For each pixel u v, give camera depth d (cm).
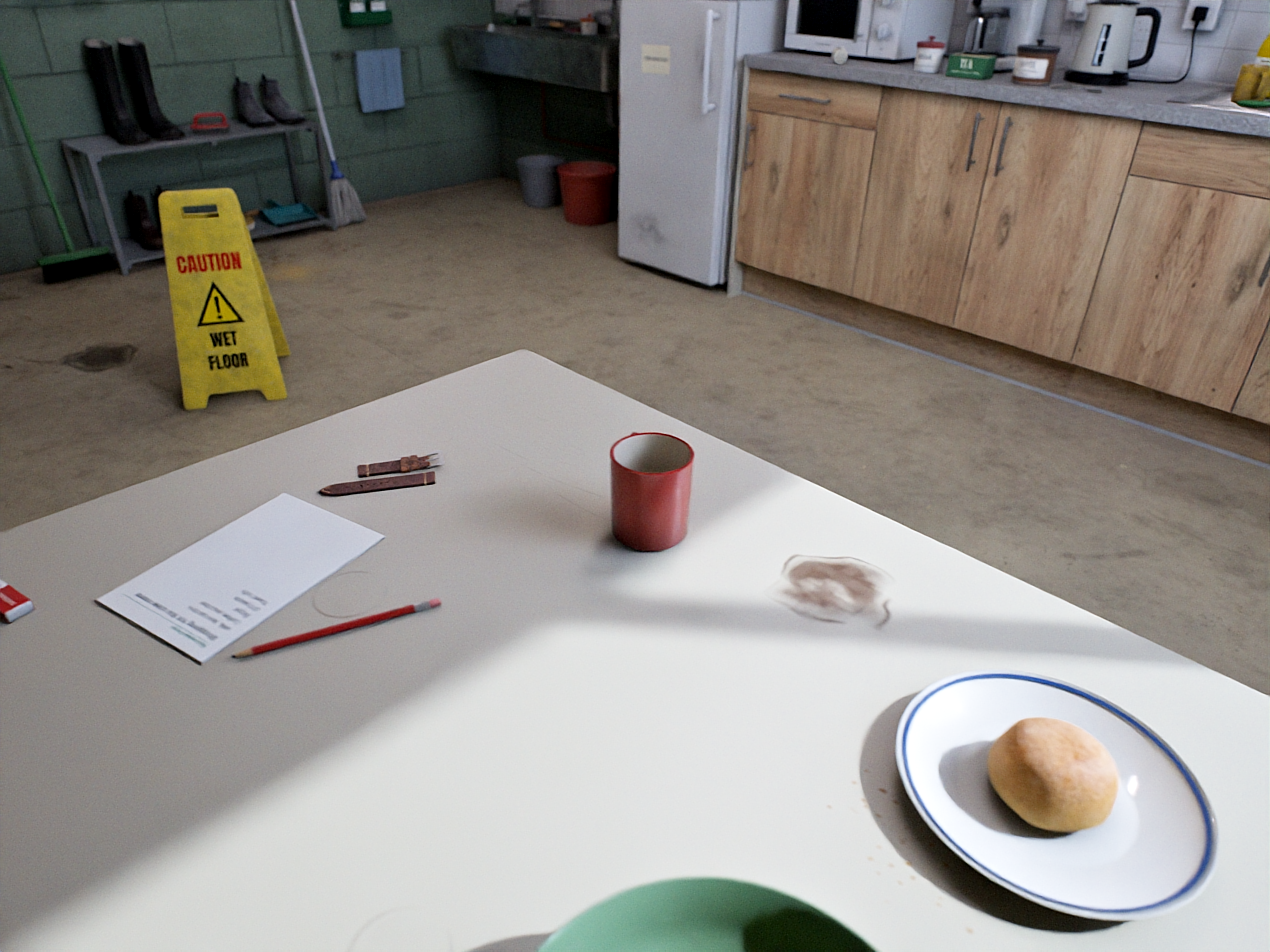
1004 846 57.5
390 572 82.2
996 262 274.8
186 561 82.6
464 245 411.6
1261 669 177.7
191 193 250.8
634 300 352.8
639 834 58.6
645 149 354.3
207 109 399.8
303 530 87.2
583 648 73.9
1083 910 52.5
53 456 241.7
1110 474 242.7
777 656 73.5
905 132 280.4
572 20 439.4
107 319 327.2
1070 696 67.9
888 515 223.5
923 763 62.5
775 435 258.6
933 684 68.2
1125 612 192.4
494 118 510.5
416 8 451.6
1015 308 275.8
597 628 76.1
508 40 422.1
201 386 265.1
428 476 96.2
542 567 83.3
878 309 318.6
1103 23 251.0
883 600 79.9
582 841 58.1
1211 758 64.8
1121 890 54.3
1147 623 189.3
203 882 55.1
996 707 67.6
